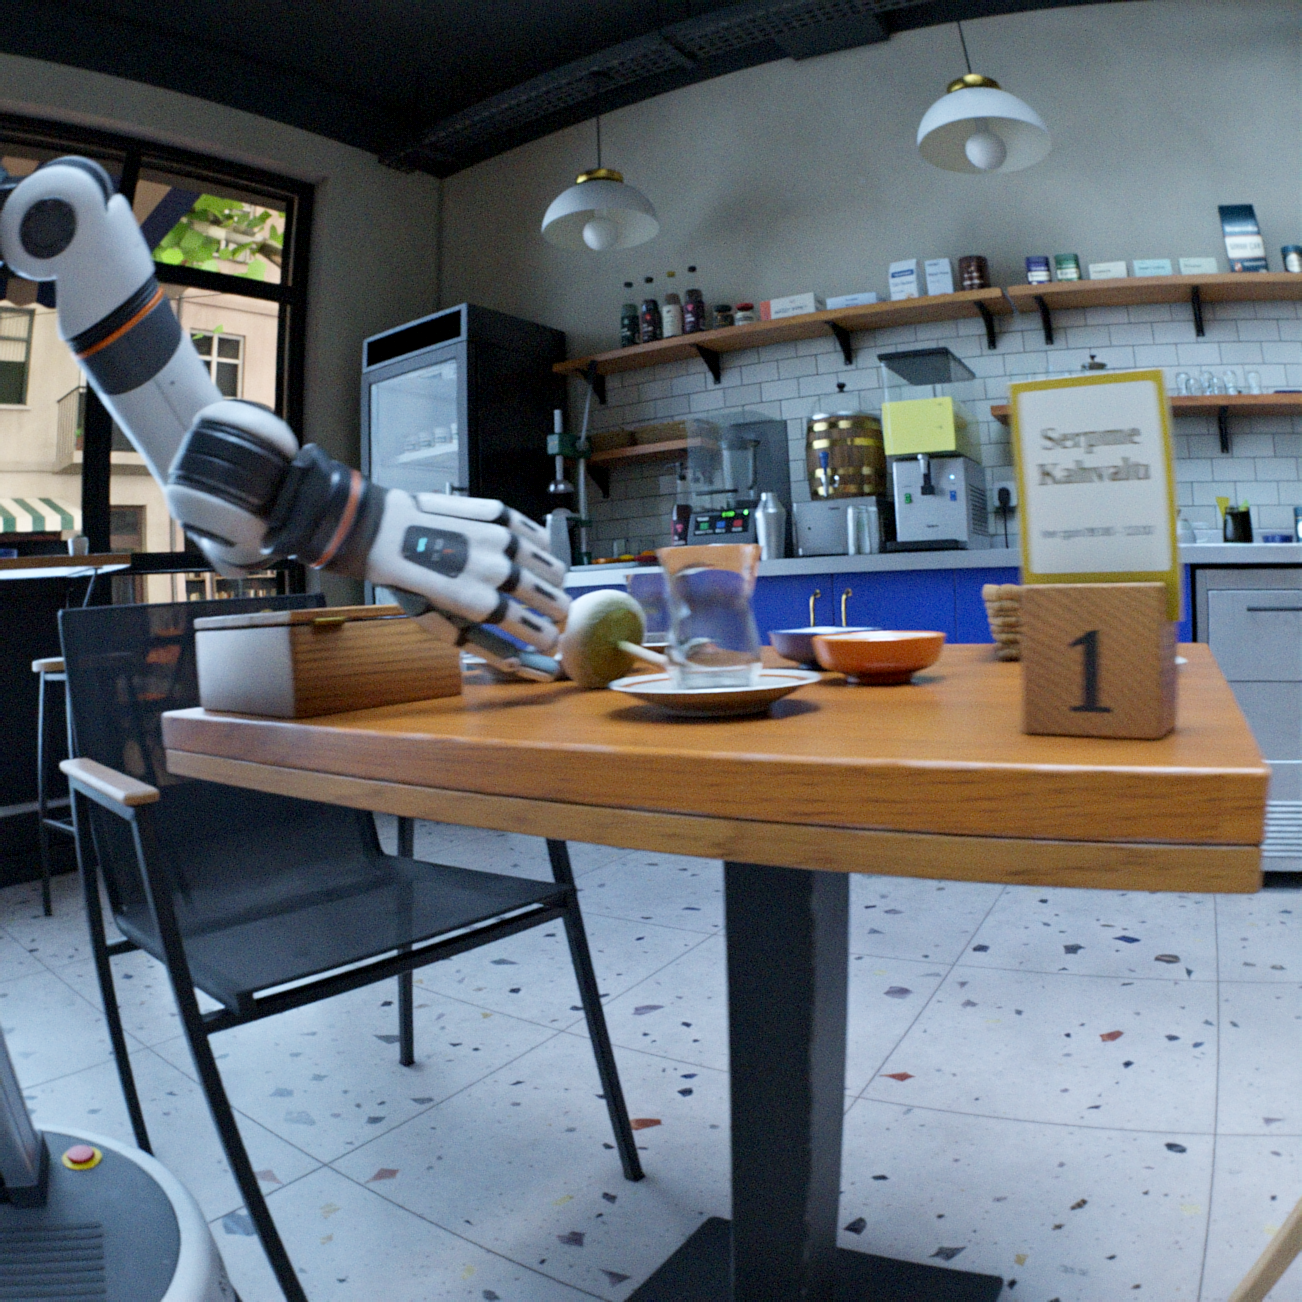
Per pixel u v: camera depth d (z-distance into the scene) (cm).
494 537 54.8
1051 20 246.5
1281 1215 81.7
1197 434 246.8
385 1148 123.8
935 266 273.5
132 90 249.5
